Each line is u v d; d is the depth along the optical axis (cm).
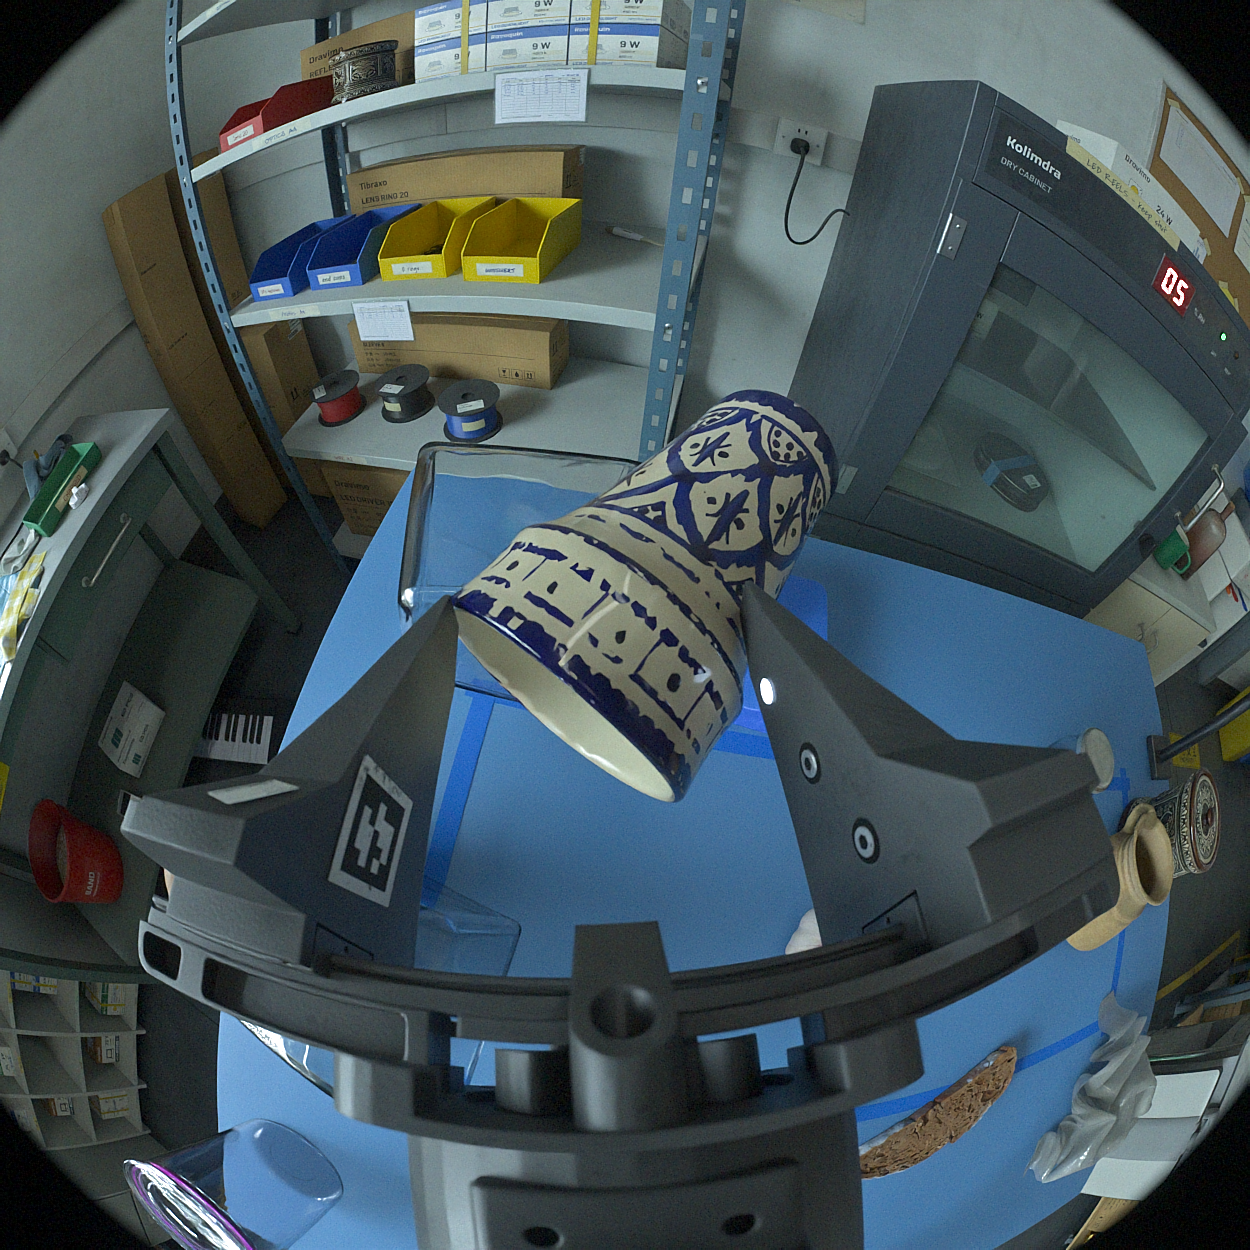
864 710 7.7
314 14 24.3
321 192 76.6
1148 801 29.2
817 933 26.2
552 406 101.0
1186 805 21.5
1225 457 27.3
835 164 58.9
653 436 75.0
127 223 42.9
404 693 8.7
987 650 41.8
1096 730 29.3
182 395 92.1
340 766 6.8
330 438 94.6
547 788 34.0
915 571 46.0
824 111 50.8
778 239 78.7
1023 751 5.3
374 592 41.0
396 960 7.4
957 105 20.4
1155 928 23.4
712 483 13.0
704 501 12.6
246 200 74.0
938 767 5.6
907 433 53.0
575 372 108.2
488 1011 5.1
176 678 96.0
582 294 59.7
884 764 6.6
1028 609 45.0
